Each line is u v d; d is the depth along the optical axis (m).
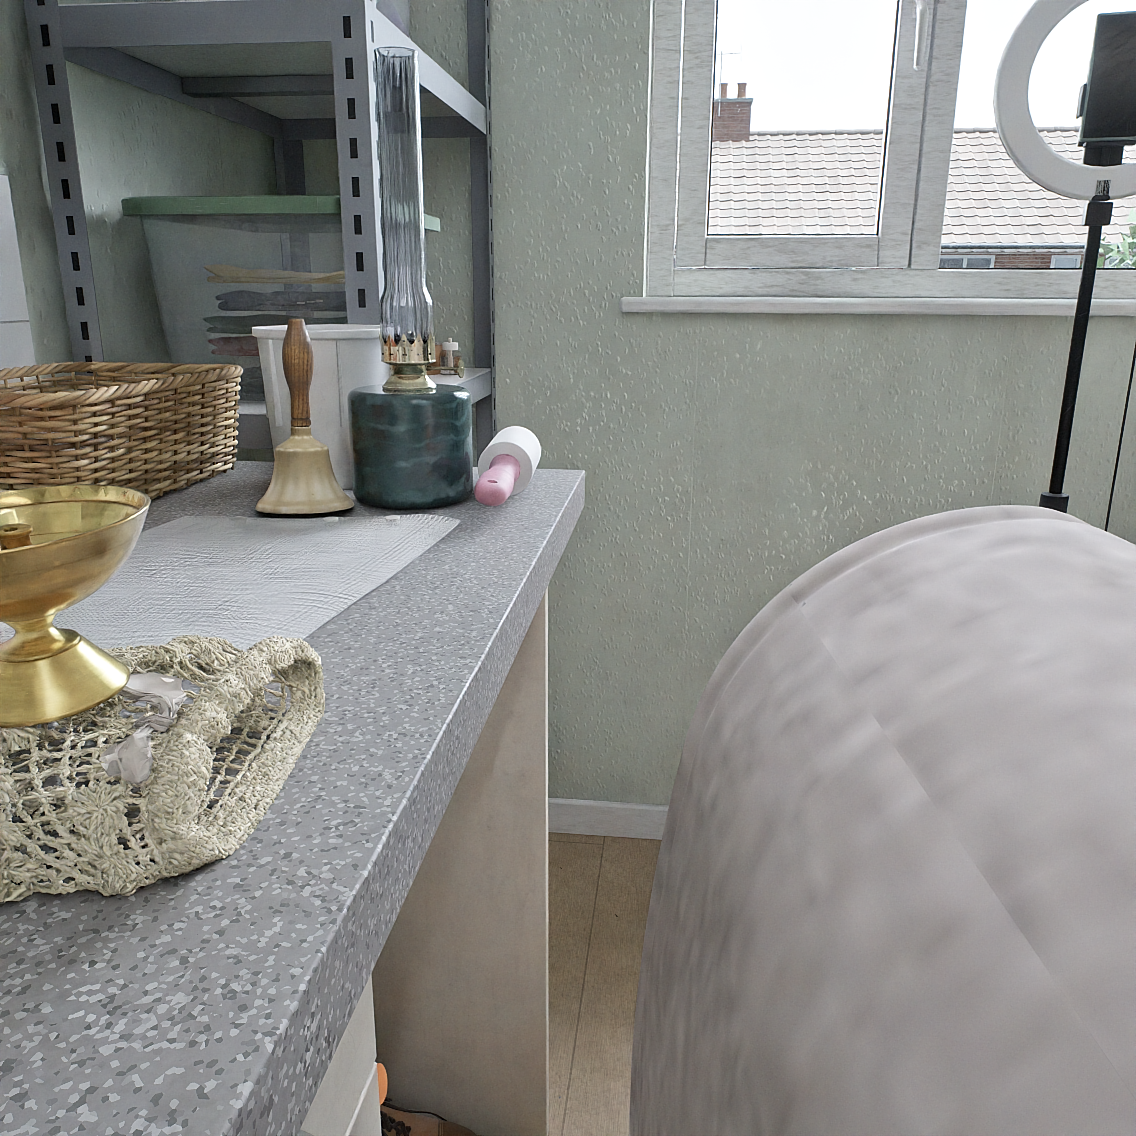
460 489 0.841
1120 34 1.202
